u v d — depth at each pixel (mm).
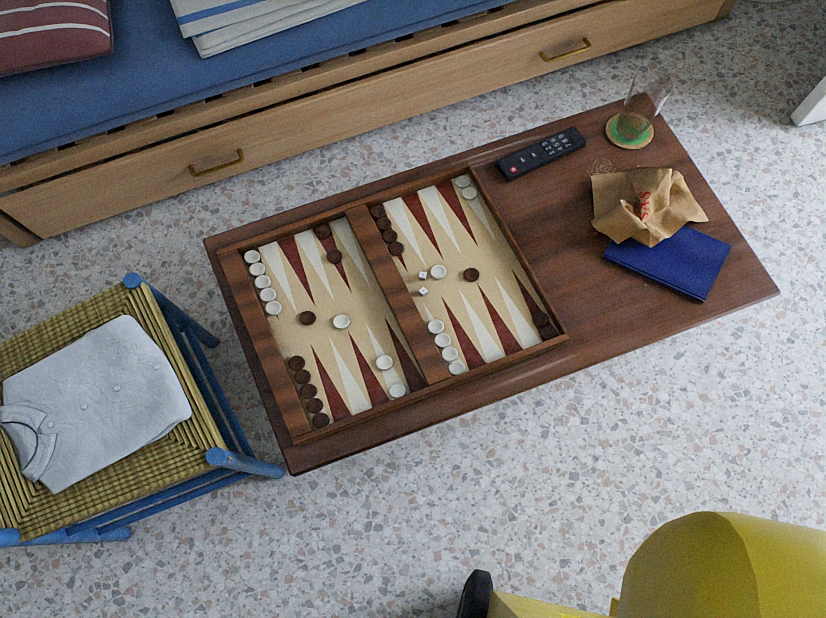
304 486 1500
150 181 1611
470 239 1224
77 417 1101
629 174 1236
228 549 1459
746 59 1850
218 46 1387
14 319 1653
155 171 1582
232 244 1243
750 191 1713
